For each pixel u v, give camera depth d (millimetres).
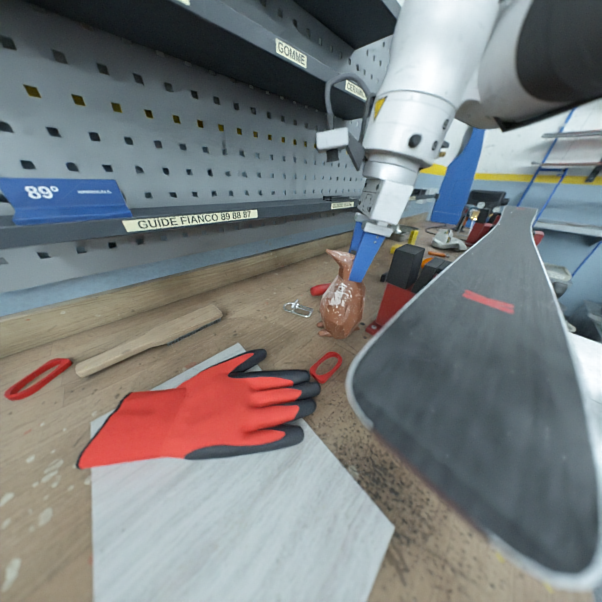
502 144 1795
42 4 207
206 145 363
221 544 155
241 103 375
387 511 177
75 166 279
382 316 369
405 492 189
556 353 128
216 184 401
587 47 110
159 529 160
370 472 200
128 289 366
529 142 1684
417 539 164
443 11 151
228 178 412
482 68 175
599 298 1702
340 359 312
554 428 89
